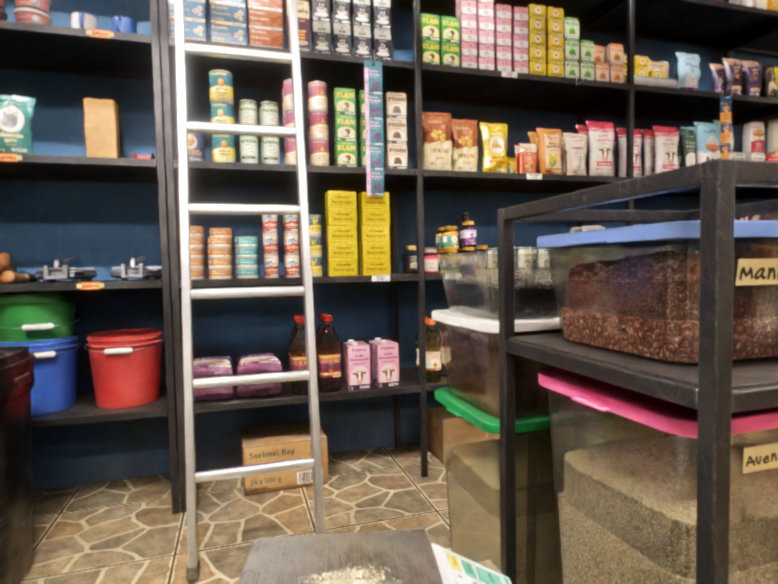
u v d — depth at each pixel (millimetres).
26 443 1541
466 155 2284
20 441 1498
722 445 583
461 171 2180
